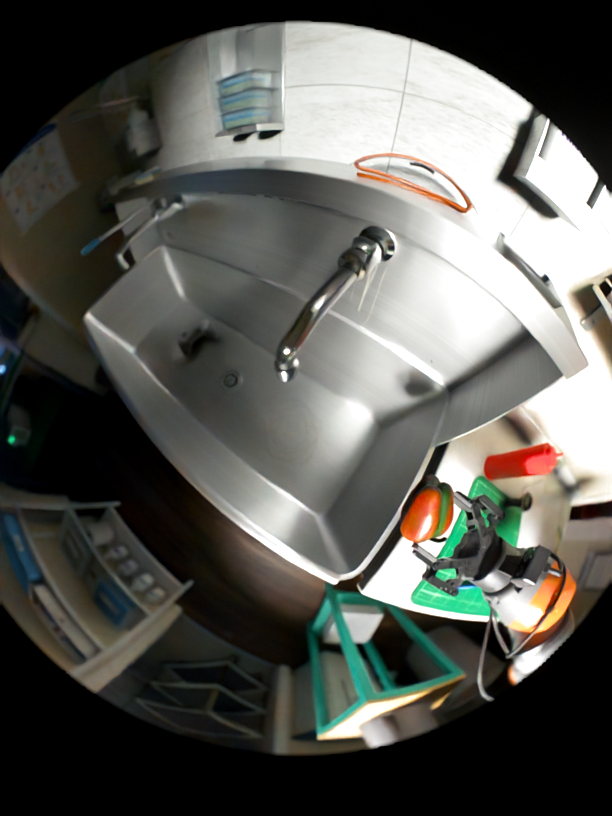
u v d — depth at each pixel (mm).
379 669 297
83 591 299
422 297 280
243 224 359
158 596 608
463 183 123
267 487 528
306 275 401
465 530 265
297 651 633
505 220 121
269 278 477
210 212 364
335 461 599
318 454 607
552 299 77
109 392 1299
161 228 517
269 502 428
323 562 279
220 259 516
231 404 660
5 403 423
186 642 577
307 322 199
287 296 478
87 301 626
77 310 594
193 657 502
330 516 509
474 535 163
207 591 821
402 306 321
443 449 342
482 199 123
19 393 1045
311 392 680
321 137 164
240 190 175
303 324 199
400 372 439
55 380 859
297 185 144
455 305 247
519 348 195
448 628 549
